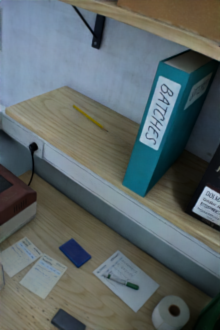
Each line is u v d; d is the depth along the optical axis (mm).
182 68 500
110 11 509
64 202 1265
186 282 1067
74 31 904
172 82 497
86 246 1113
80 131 815
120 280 1009
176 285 1050
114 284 1008
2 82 1245
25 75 1134
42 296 922
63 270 1013
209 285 1029
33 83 1126
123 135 841
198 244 919
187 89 519
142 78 837
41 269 998
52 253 1059
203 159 832
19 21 1026
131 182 657
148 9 486
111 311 929
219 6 421
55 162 1182
